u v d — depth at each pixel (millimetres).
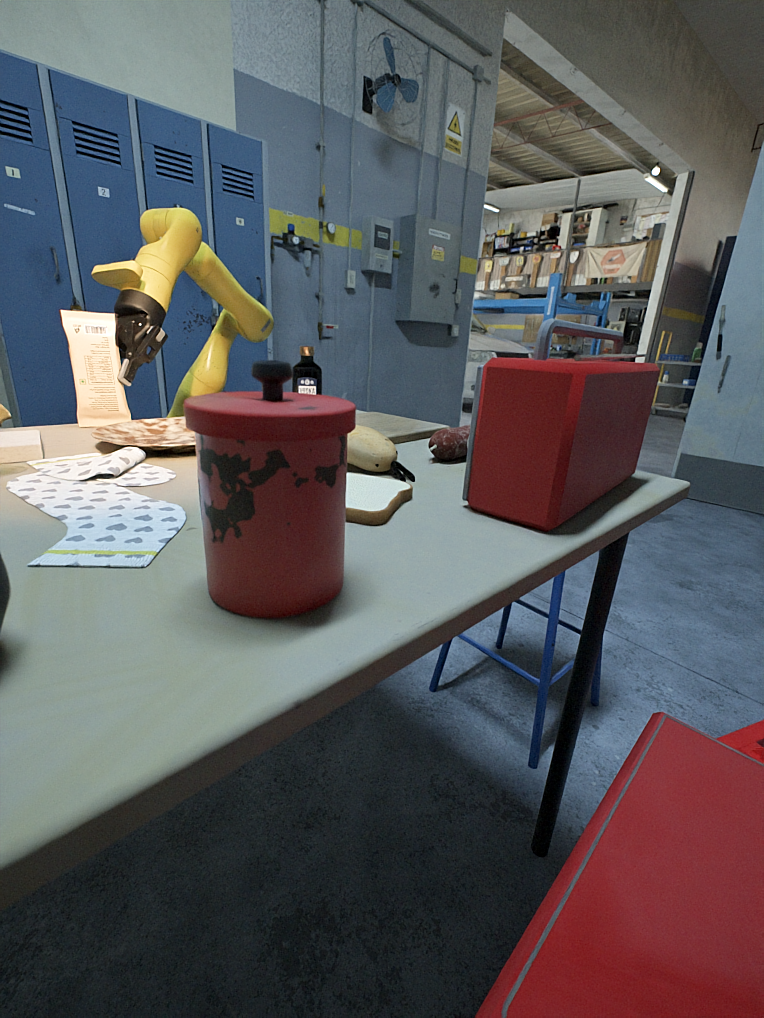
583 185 11440
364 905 780
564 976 329
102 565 321
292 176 2845
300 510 256
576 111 8078
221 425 233
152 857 834
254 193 2298
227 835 877
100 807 165
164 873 810
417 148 3374
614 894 380
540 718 1023
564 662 1416
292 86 2698
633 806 455
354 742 1094
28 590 290
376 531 409
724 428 2891
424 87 3268
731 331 2766
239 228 2299
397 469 565
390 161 3259
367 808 942
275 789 971
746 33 5383
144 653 240
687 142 6036
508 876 834
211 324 2326
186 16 2284
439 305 3738
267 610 271
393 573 336
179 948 713
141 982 674
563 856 872
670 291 7032
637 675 1376
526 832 912
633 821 440
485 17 3436
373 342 3616
